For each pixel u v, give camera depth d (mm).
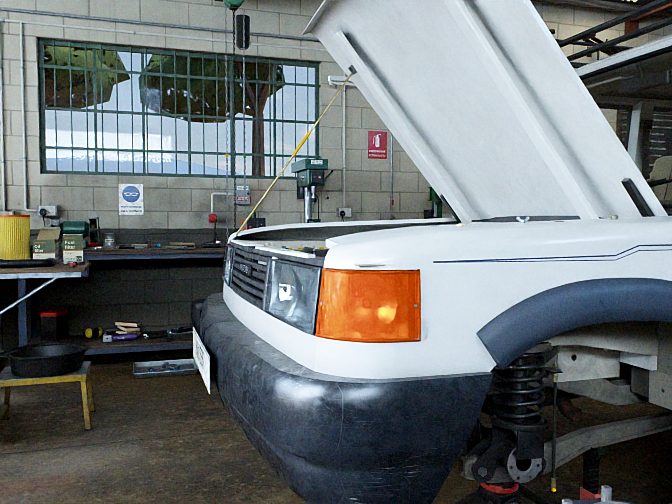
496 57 1848
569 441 1953
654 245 1512
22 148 4994
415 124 2679
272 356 1529
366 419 1270
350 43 2588
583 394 1999
